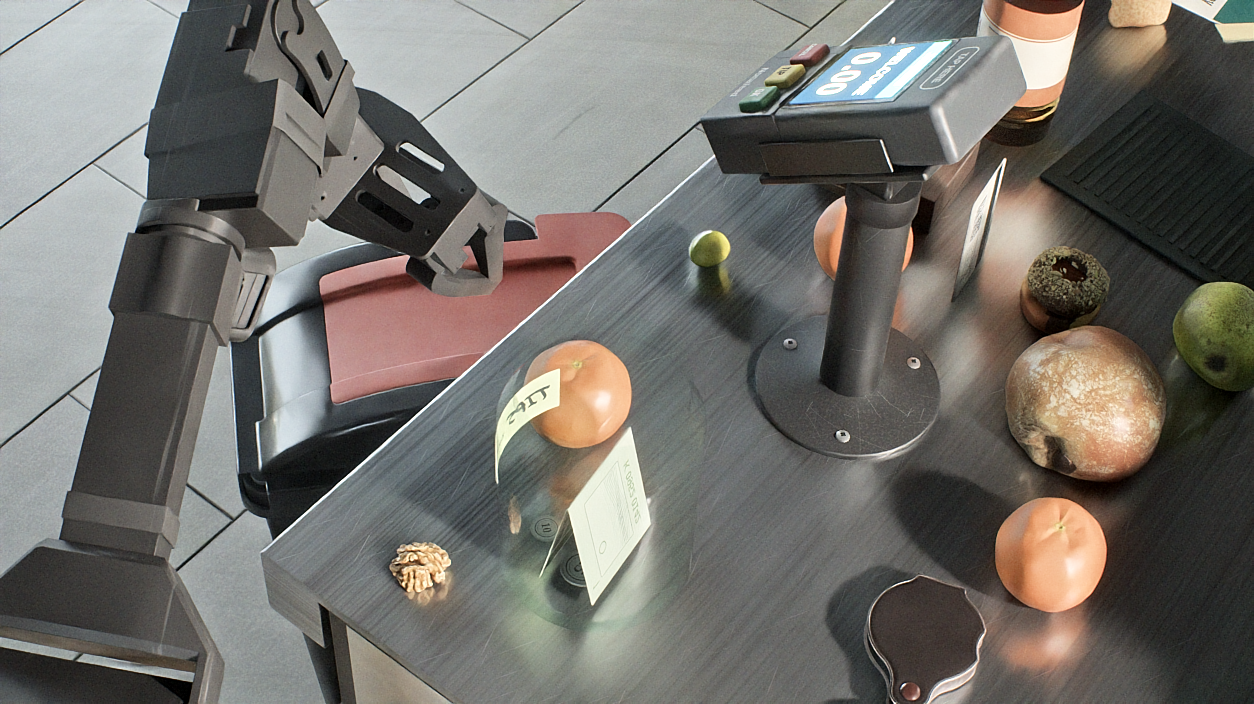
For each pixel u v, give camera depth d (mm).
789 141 1013
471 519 1089
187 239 756
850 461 1127
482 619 1042
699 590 1061
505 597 1053
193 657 695
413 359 1736
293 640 2117
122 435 731
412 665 1021
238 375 1786
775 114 1012
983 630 1031
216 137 761
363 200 898
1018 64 980
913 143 955
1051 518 1037
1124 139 1330
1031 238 1263
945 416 1154
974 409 1158
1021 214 1278
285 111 759
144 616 698
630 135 2710
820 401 1147
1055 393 1102
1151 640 1046
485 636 1035
